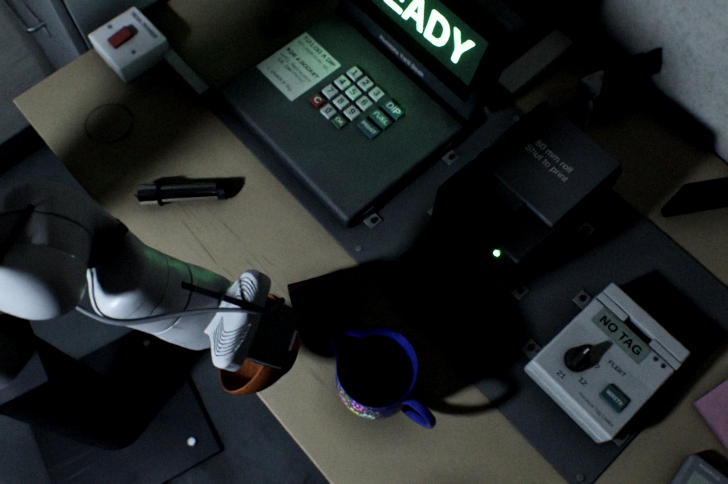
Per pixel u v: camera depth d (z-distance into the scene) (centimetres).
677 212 95.8
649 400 85.8
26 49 157.3
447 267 85.7
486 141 100.6
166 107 101.9
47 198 48.2
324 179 93.5
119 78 103.8
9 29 150.0
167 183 96.8
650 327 84.2
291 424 83.9
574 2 104.1
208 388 158.5
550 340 88.6
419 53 97.6
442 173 98.3
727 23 85.5
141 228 93.9
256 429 155.0
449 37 92.2
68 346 161.7
